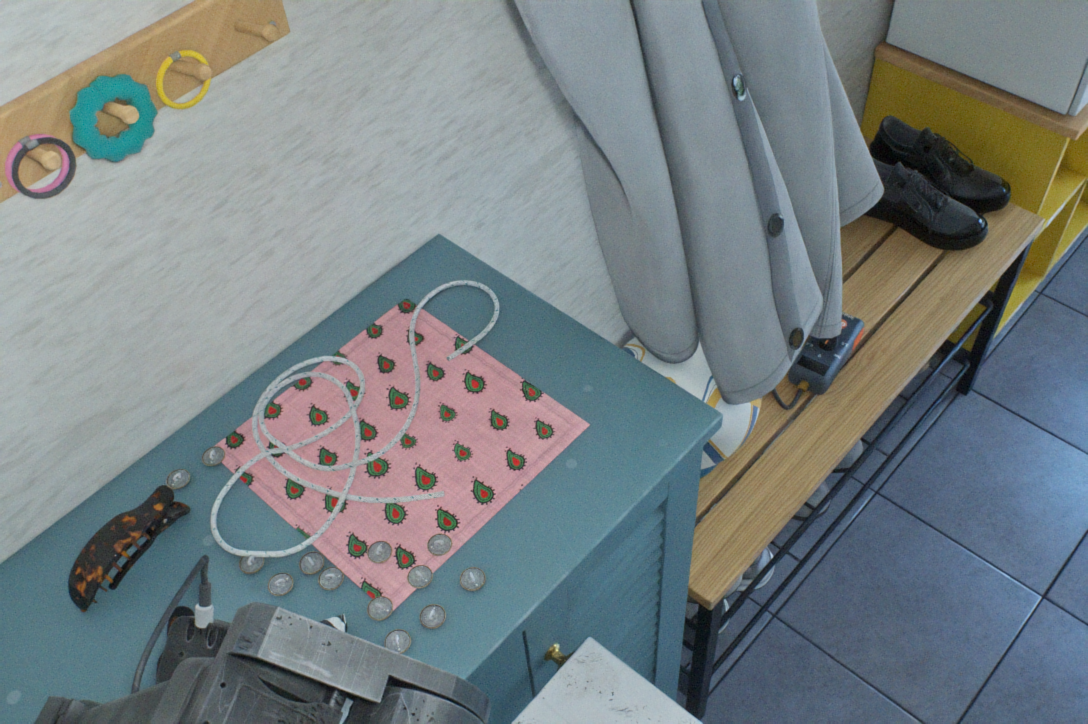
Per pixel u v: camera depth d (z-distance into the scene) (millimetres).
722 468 1506
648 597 1175
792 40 902
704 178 892
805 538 1945
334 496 960
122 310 905
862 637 1817
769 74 915
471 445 990
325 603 896
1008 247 1751
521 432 997
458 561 915
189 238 921
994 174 1800
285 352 1078
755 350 992
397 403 1027
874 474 1908
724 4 889
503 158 1207
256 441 1001
